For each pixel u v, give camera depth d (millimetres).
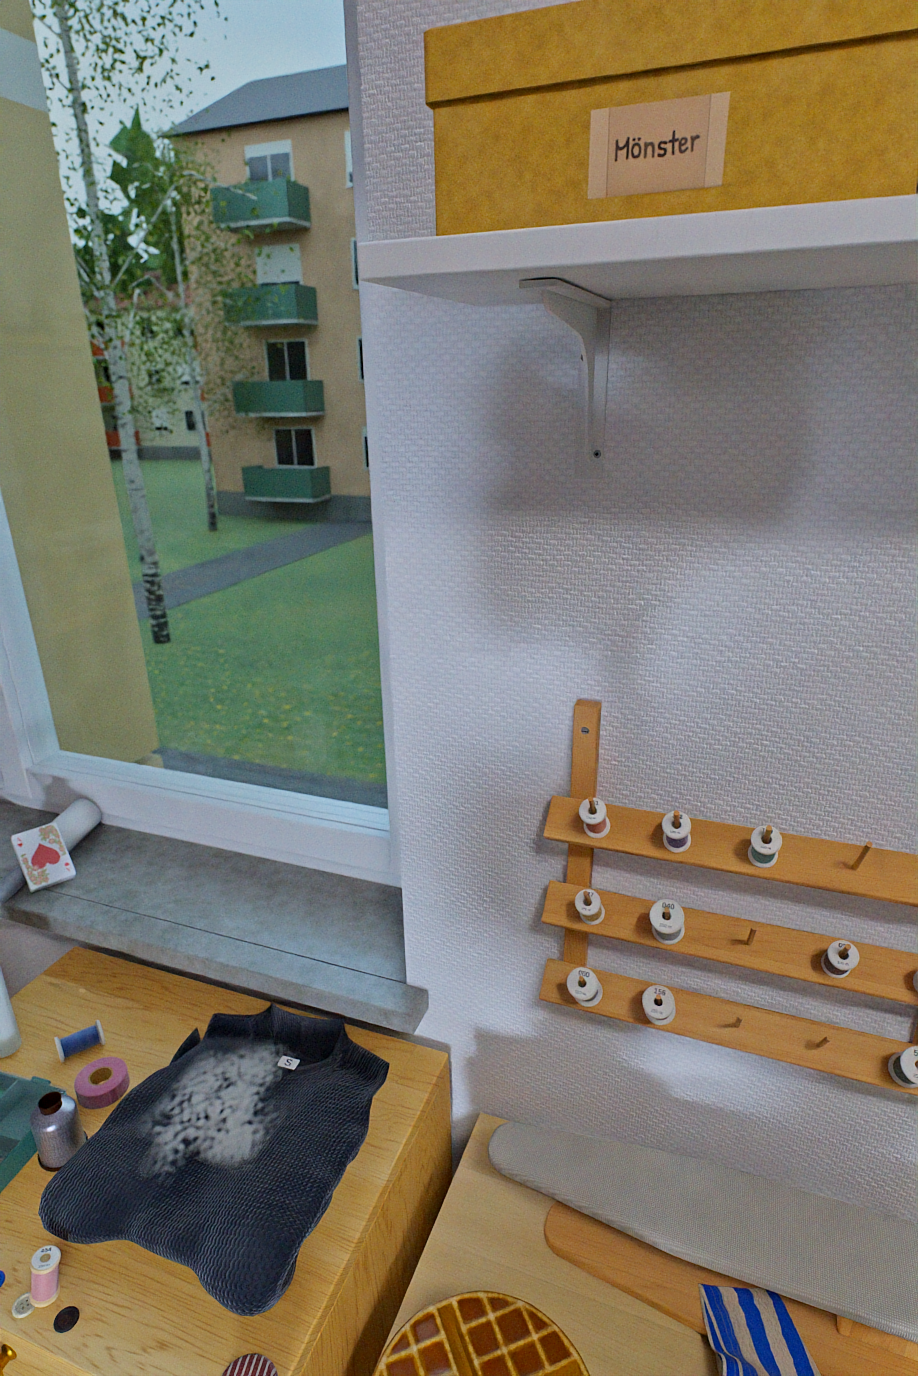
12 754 1344
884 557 626
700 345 619
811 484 626
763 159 400
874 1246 731
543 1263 826
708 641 699
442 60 432
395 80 628
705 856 728
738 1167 900
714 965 816
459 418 707
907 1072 697
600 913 788
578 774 775
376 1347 860
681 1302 776
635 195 426
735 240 403
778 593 664
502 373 680
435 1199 1001
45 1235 780
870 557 629
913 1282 702
